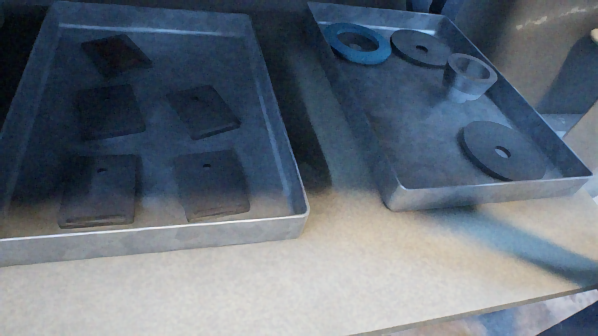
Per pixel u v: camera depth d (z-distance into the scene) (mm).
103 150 384
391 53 643
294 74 550
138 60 484
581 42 1023
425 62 624
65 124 396
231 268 331
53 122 395
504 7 879
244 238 339
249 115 464
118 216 331
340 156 454
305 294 328
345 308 327
